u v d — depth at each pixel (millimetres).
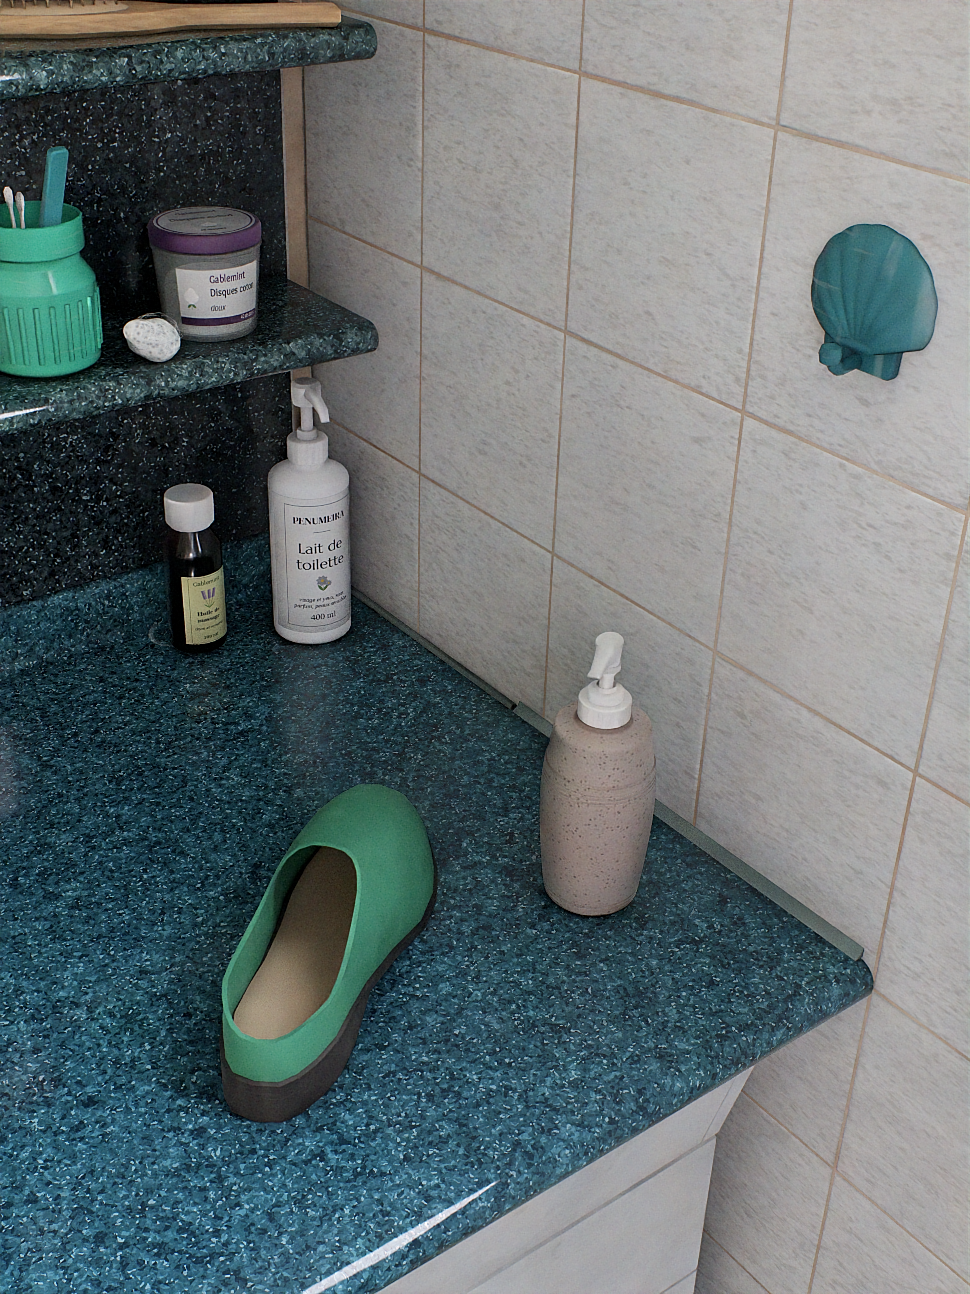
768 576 892
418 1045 849
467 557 1135
